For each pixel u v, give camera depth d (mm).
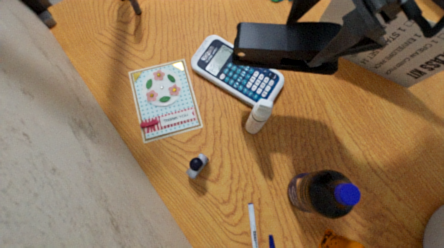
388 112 496
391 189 459
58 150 215
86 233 174
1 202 131
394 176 465
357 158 472
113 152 362
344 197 294
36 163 175
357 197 294
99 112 445
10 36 297
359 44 272
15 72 241
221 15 540
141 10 530
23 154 168
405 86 507
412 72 467
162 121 473
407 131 487
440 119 495
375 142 480
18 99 211
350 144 478
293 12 309
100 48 514
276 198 450
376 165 470
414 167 470
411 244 438
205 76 492
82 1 540
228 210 443
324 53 282
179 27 531
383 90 507
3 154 153
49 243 139
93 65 505
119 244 206
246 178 458
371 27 199
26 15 431
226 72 489
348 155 473
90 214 195
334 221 443
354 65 519
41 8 505
